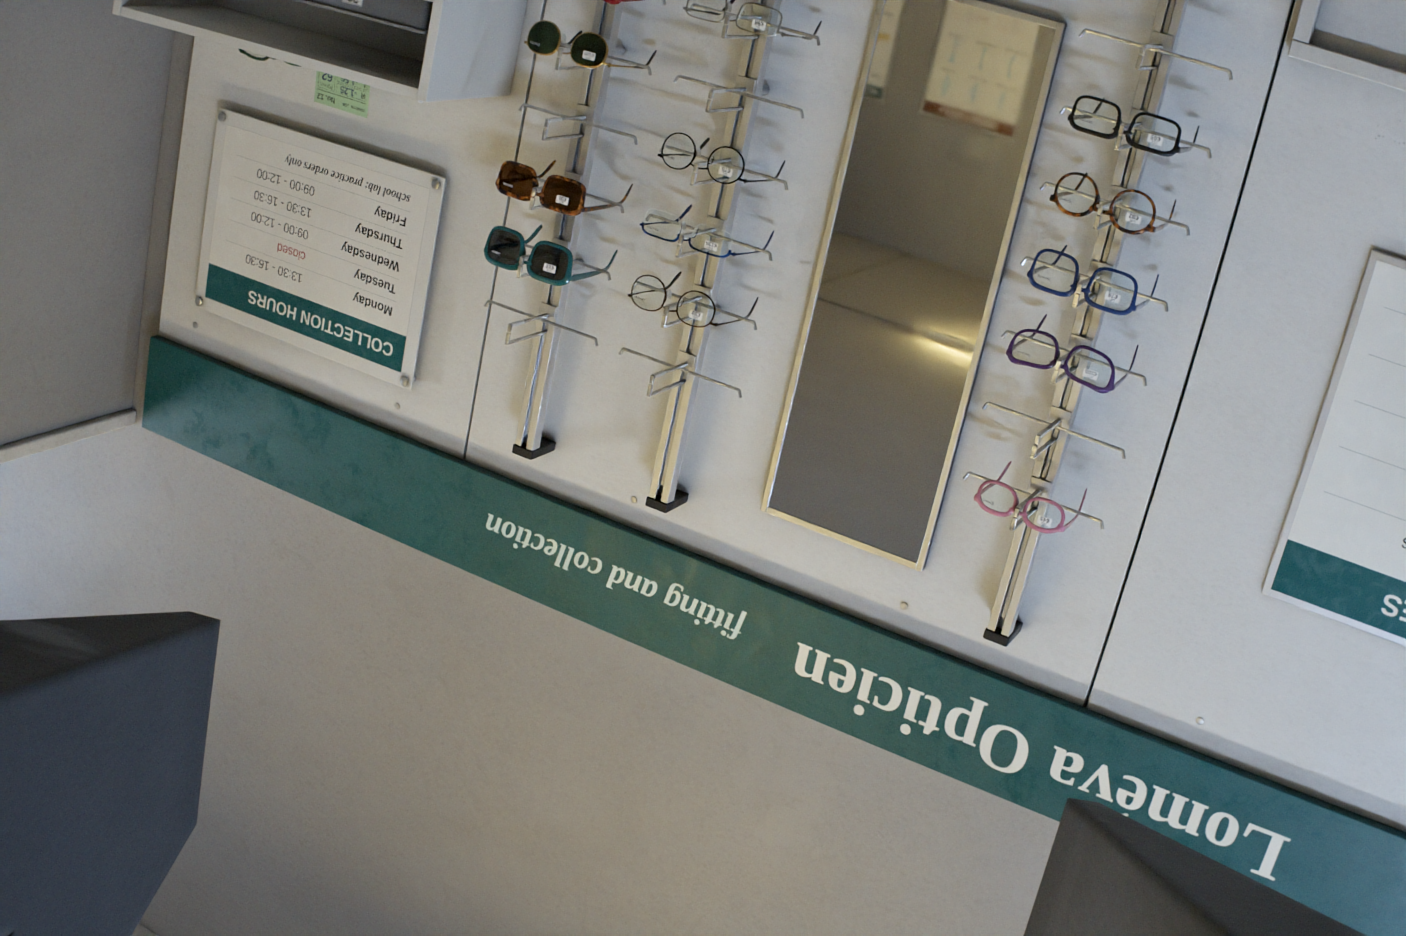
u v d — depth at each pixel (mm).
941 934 2403
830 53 2152
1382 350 1928
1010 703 2223
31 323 2575
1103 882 68
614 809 2603
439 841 2776
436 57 2175
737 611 2371
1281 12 1899
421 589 2670
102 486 2942
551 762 2635
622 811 2597
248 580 2832
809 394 2257
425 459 2547
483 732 2681
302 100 2527
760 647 2368
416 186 2447
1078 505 2144
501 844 2718
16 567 3098
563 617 2563
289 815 2917
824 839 2452
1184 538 2093
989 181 2086
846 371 2227
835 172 2186
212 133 2618
